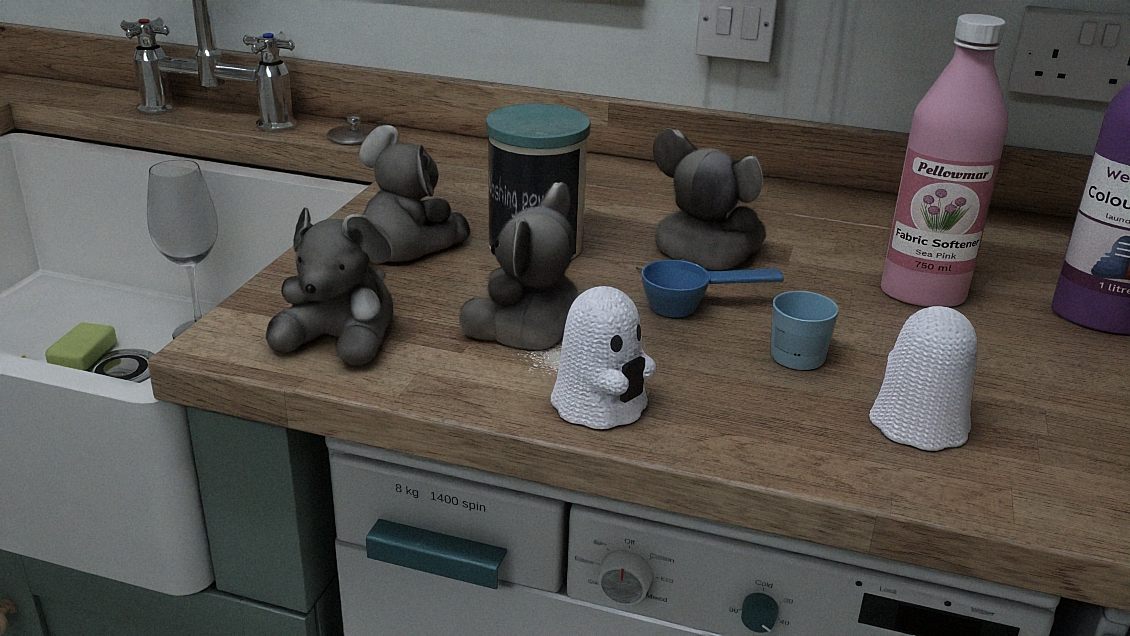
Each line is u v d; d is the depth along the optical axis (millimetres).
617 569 867
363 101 1408
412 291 1011
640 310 991
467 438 827
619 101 1304
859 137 1235
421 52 1373
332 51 1411
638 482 797
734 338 951
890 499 759
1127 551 718
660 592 891
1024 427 842
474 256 1080
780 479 776
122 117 1414
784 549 836
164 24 1469
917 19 1177
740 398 867
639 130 1312
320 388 863
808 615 855
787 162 1274
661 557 873
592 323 796
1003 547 729
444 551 915
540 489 881
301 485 957
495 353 918
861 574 824
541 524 896
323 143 1348
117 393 924
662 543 866
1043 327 984
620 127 1317
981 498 763
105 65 1505
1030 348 950
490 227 1077
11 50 1542
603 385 803
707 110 1282
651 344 938
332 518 1031
